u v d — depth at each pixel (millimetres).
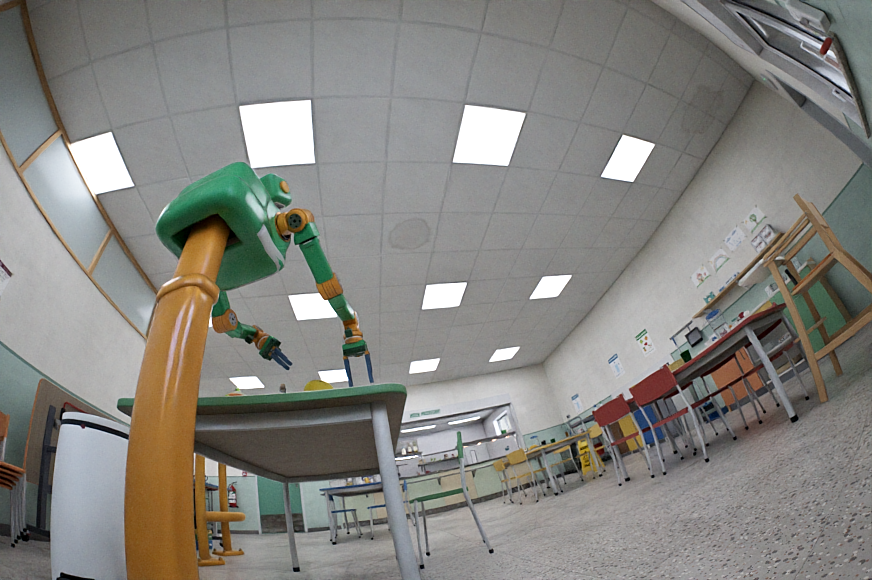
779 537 306
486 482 6049
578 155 3026
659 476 1622
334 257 3437
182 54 1392
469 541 1737
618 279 5370
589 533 1067
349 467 1635
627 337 5220
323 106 2102
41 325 1170
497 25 1865
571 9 1794
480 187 3133
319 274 901
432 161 2770
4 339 801
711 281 3545
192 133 1878
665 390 1669
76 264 1598
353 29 1697
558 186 3333
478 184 3096
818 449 504
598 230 4131
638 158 3174
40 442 841
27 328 1026
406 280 4063
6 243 835
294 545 1441
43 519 621
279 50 1657
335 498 5311
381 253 3573
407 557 532
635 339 5032
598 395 6004
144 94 1465
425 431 11759
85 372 1607
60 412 1095
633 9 1787
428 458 8467
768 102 2256
